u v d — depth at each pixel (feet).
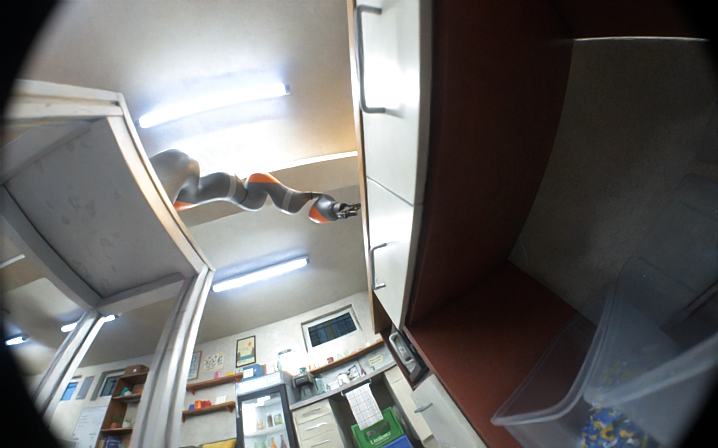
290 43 3.507
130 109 2.341
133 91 2.206
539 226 1.687
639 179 0.716
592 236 1.161
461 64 0.516
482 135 0.738
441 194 0.795
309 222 6.439
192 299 0.766
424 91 0.549
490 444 0.624
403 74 0.577
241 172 4.602
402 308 1.267
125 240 0.671
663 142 0.497
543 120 0.961
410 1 0.396
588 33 0.582
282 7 2.909
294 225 6.219
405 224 0.904
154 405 0.299
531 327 1.249
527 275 1.774
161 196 0.721
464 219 0.996
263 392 4.035
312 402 3.963
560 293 1.526
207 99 3.111
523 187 1.248
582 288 1.286
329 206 2.873
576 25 0.569
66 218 0.403
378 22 0.571
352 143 5.745
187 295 0.768
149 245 0.772
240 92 3.412
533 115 0.871
